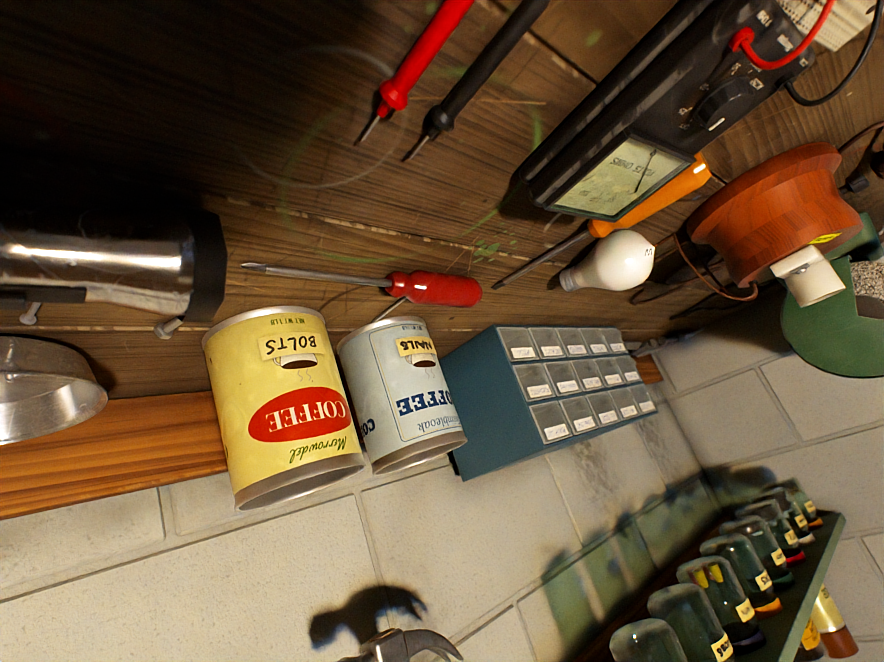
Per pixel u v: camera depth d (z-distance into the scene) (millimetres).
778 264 490
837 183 612
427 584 610
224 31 194
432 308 524
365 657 435
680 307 969
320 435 374
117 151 226
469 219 382
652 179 345
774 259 483
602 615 798
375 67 230
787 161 469
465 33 231
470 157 313
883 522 1083
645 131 294
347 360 511
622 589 862
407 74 227
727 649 595
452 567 646
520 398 619
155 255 234
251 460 362
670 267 693
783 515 934
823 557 898
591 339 872
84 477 416
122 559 431
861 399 1104
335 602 527
